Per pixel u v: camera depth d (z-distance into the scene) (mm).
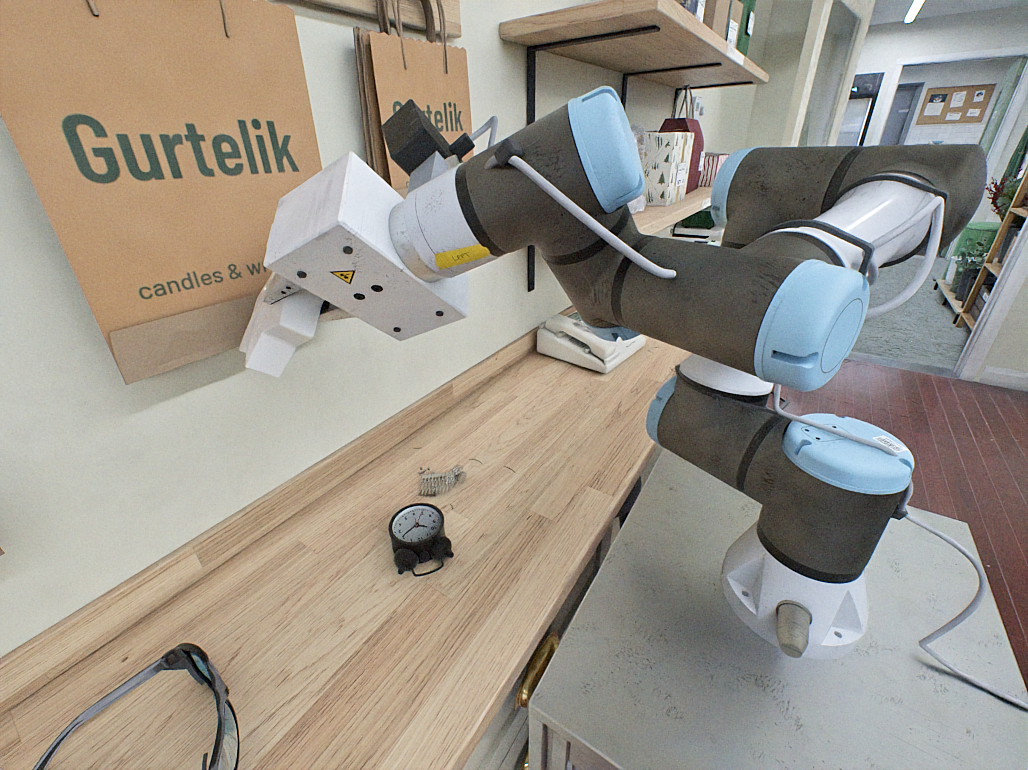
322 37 507
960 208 294
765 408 412
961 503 1787
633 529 554
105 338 371
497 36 743
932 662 405
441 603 488
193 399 484
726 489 613
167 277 398
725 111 2201
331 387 631
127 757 370
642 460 698
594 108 221
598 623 447
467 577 516
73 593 435
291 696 408
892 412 2386
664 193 992
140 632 467
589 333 970
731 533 544
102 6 325
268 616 479
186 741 379
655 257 258
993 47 4418
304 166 476
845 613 404
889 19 4621
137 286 381
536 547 552
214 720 393
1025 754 343
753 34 2313
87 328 397
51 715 400
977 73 6968
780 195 365
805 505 376
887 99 4961
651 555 518
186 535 512
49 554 413
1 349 357
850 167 329
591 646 426
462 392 877
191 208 400
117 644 456
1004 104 4596
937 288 4271
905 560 503
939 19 4545
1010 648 414
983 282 3314
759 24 2375
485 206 253
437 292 320
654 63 1019
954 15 4480
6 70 295
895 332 3349
